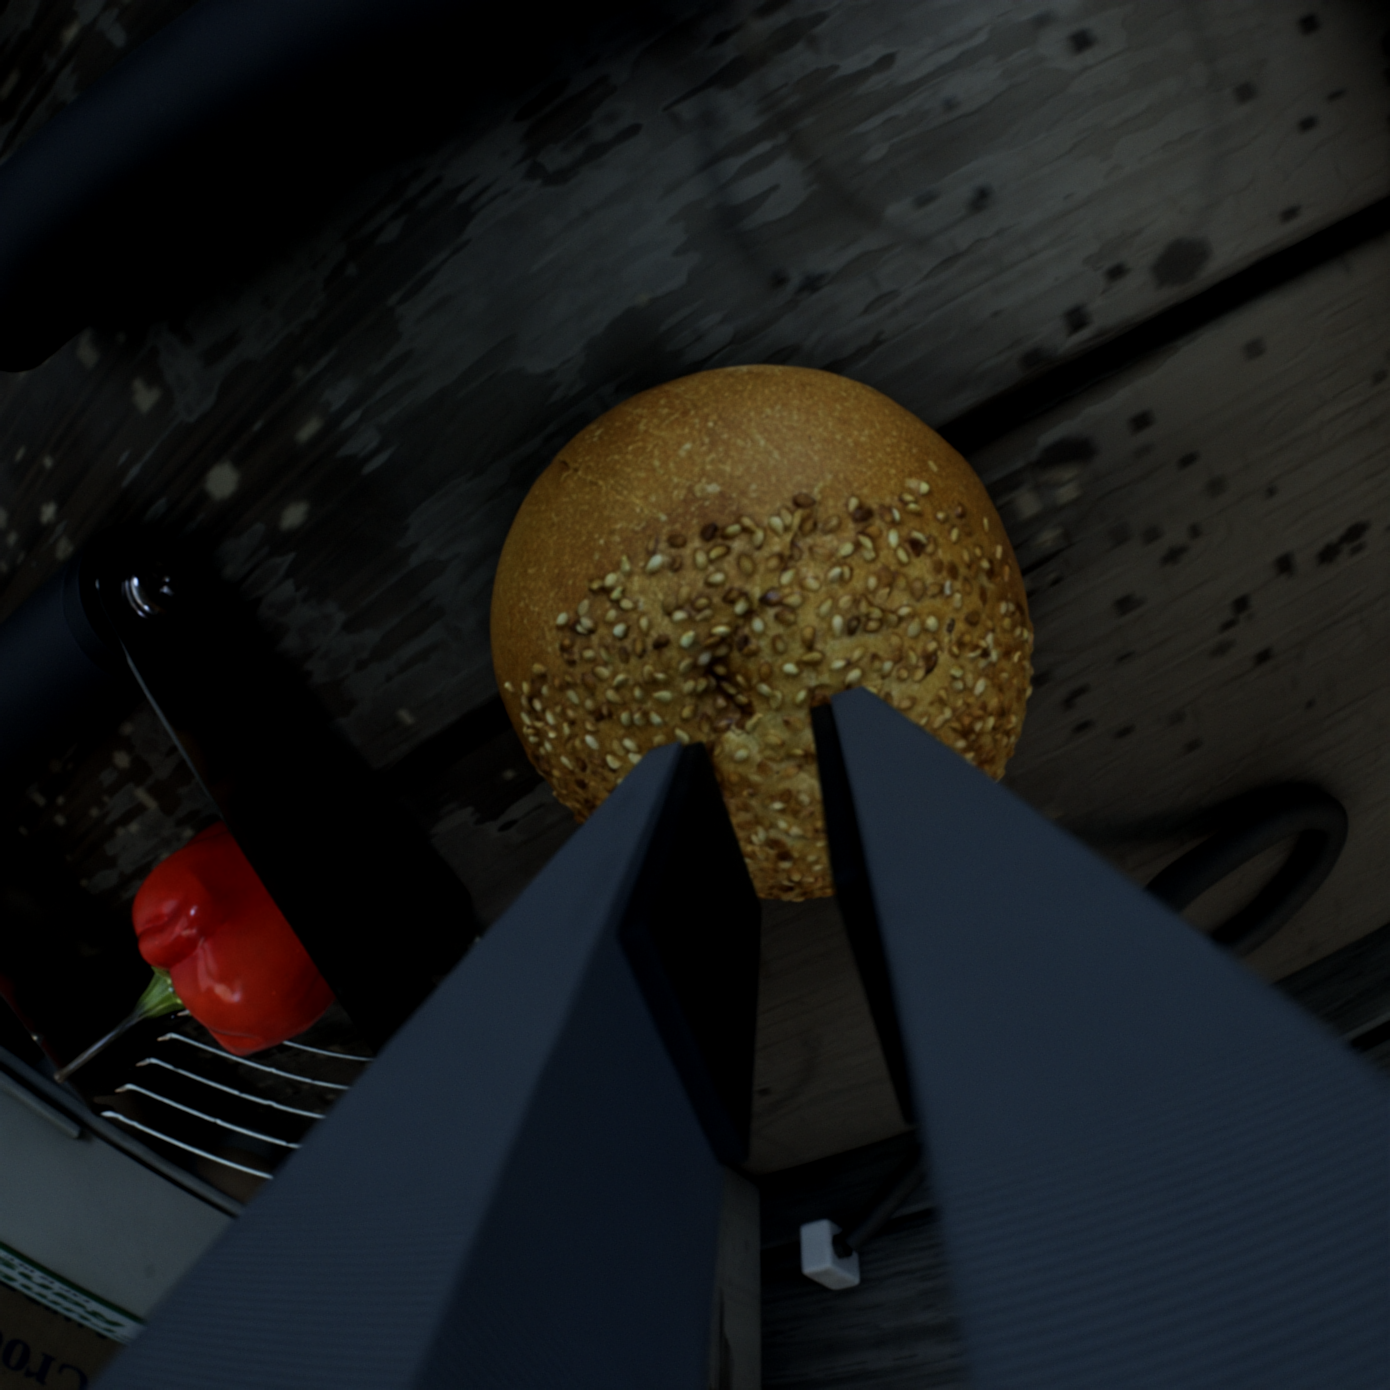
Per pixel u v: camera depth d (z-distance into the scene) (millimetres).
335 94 65
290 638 125
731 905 63
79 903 161
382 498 112
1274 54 74
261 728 114
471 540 116
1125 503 110
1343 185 82
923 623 86
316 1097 205
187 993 108
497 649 101
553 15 66
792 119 85
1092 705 129
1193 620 120
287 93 63
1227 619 120
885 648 86
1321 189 83
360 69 64
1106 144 84
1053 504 111
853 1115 199
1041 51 78
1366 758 135
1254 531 111
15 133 78
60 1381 218
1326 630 120
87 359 98
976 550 89
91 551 94
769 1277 224
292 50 60
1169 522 111
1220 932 161
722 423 85
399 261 94
